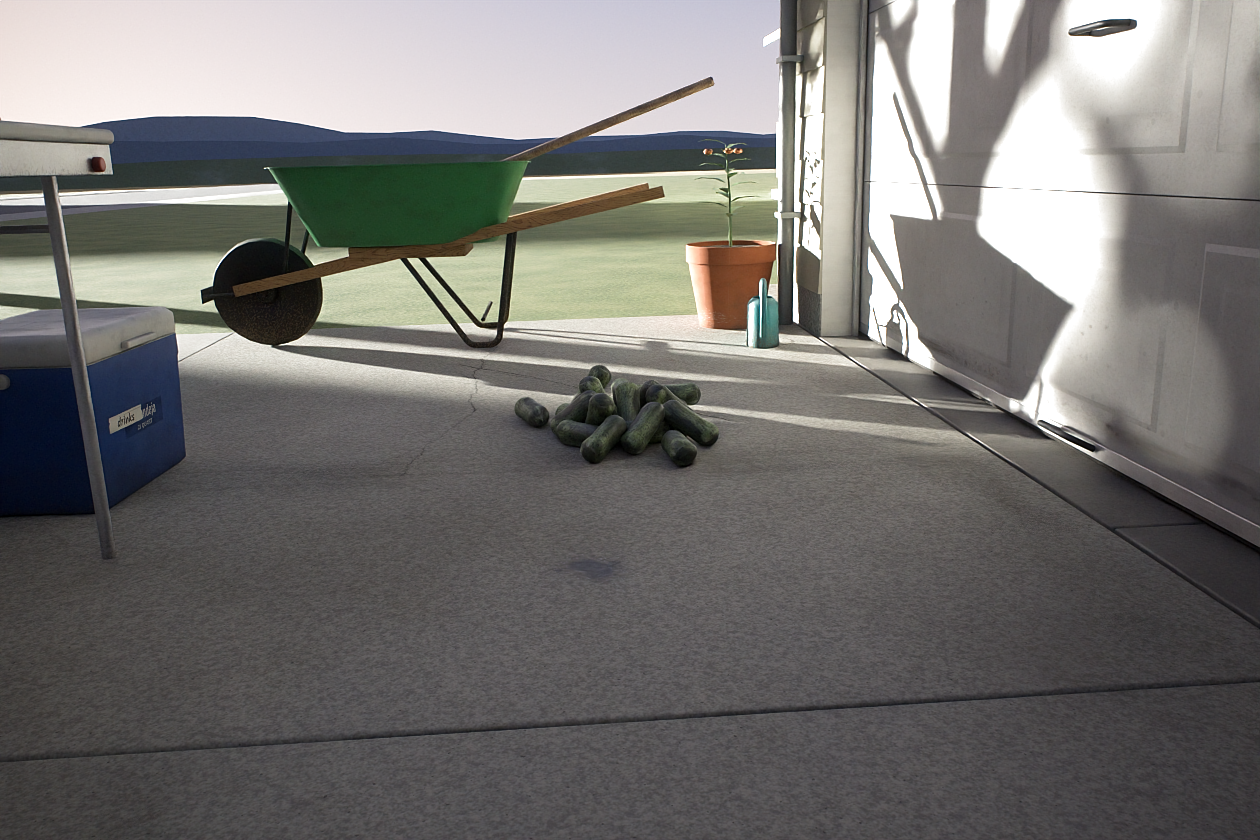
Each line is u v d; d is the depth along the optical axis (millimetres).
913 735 1094
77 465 1852
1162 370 1761
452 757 1076
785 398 2652
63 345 1791
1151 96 1752
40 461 1849
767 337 3352
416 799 1006
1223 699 1149
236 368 3266
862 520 1746
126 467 1957
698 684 1213
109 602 1493
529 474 2058
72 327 1542
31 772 1070
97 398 1847
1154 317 1771
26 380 1806
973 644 1293
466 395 2788
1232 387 1573
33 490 1864
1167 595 1420
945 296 2728
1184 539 1622
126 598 1505
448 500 1910
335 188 3299
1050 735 1087
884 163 3196
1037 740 1078
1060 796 984
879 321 3315
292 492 1983
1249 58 1505
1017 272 2302
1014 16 2253
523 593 1485
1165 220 1734
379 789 1024
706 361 3171
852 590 1465
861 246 3476
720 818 965
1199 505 1675
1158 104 1733
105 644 1359
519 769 1052
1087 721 1112
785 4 3559
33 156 1298
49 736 1138
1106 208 1918
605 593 1477
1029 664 1239
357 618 1417
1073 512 1757
